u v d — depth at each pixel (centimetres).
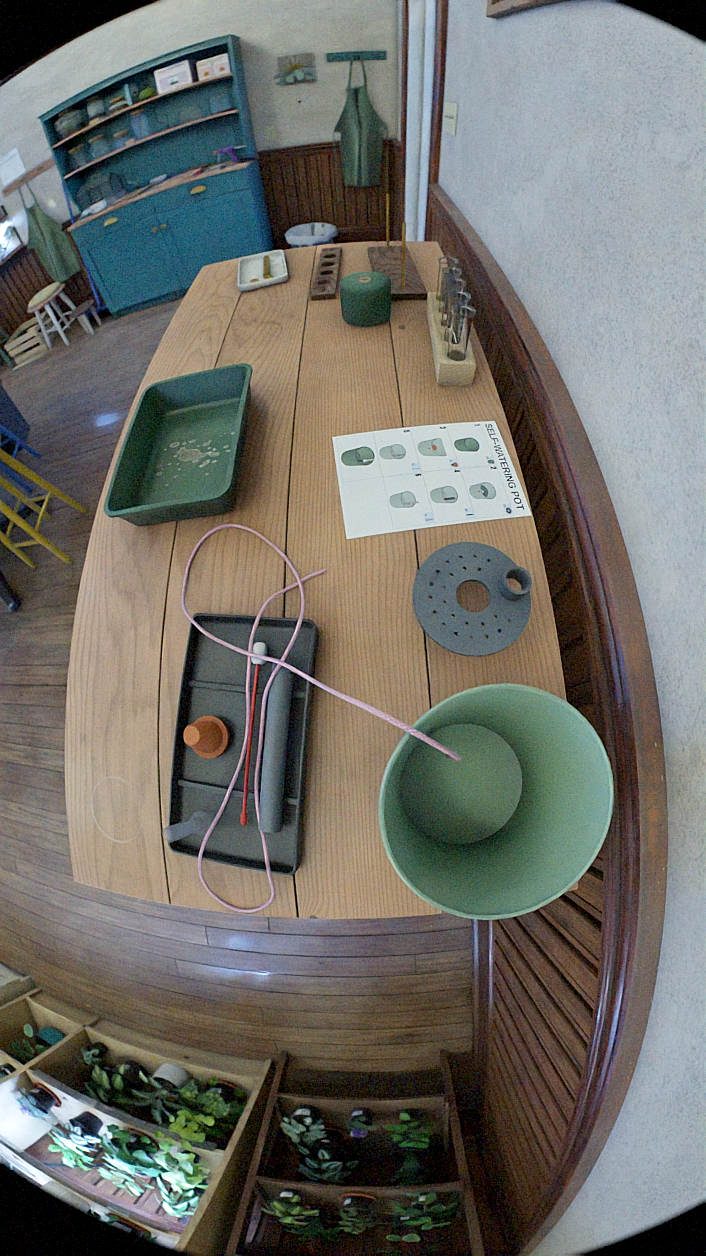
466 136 46.2
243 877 33.4
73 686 38.7
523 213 40.7
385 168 147.7
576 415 44.2
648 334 26.8
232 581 42.1
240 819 34.9
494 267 56.6
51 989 84.8
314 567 42.5
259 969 98.6
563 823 26.1
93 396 172.2
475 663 39.5
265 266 61.3
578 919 43.5
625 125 12.3
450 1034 90.3
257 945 101.5
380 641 40.2
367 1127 52.6
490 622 36.7
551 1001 46.0
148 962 96.3
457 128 48.2
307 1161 39.5
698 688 28.1
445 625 36.7
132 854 33.5
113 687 38.7
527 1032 52.1
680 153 10.0
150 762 36.5
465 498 44.8
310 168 143.4
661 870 29.2
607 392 36.7
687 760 28.9
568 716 24.3
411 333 54.3
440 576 38.0
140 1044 76.5
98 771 36.0
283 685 35.9
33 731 120.3
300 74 65.5
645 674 34.9
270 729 34.7
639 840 30.7
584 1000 36.9
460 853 31.4
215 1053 84.1
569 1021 38.8
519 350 51.6
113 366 179.7
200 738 32.4
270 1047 87.4
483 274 59.2
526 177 34.6
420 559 42.7
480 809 35.1
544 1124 29.8
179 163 114.9
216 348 54.4
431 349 53.0
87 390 174.6
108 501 39.4
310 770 36.6
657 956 26.0
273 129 109.1
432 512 44.3
